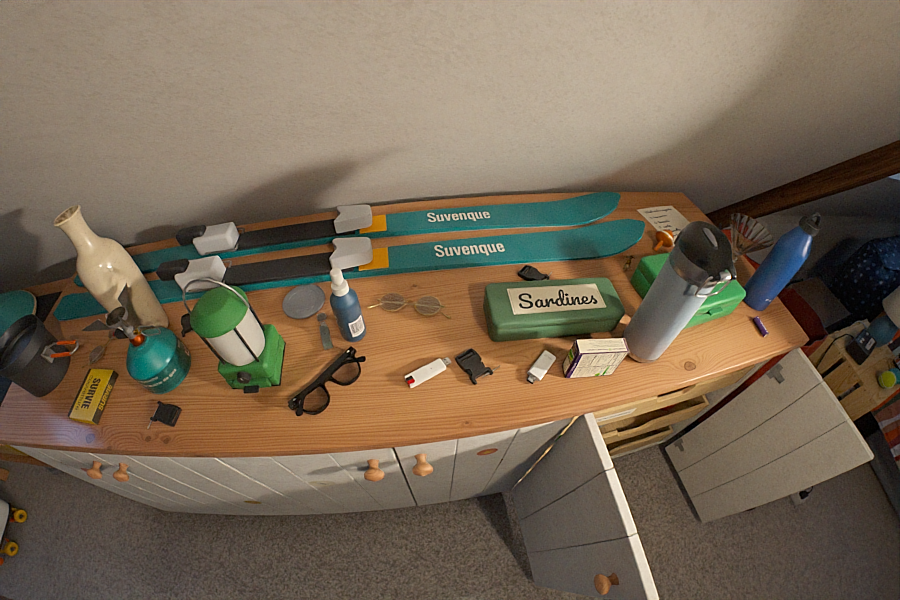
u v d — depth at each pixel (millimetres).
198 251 714
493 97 486
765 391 672
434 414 501
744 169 802
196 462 506
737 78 399
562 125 583
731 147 660
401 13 305
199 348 572
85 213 568
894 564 598
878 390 687
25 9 144
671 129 592
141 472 552
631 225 742
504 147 663
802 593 666
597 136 629
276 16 276
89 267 417
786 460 600
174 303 646
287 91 403
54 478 950
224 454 455
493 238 751
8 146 285
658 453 1127
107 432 445
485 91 469
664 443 1151
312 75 382
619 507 422
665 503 999
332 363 537
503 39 359
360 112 487
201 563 862
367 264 689
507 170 785
